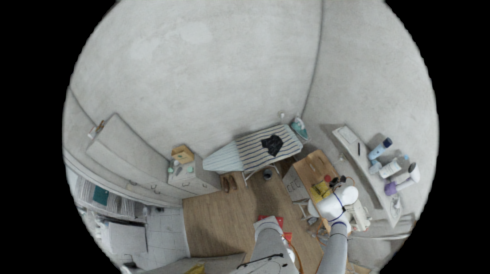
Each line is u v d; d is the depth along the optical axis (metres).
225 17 0.366
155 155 0.865
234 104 0.862
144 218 1.067
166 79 0.510
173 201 1.245
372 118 0.428
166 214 1.251
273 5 0.348
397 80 0.176
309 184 0.866
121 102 0.418
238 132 1.138
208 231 1.134
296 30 0.502
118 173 0.492
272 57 0.644
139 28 0.197
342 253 0.116
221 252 0.913
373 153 0.405
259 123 1.140
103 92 0.271
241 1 0.306
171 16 0.250
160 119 0.689
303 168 0.985
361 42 0.282
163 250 0.765
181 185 1.002
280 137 1.087
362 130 0.532
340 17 0.287
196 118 0.828
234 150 1.038
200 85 0.643
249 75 0.710
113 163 0.403
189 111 0.755
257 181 1.652
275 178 1.651
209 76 0.620
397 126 0.249
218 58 0.551
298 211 1.242
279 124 1.270
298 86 0.915
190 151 1.048
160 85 0.516
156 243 0.820
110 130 0.363
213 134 1.035
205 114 0.834
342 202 0.334
